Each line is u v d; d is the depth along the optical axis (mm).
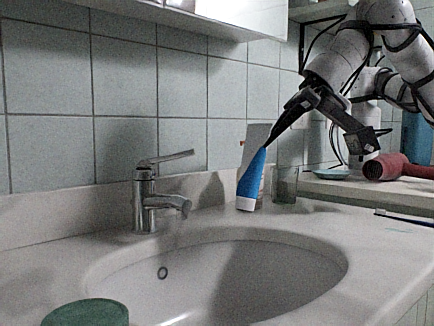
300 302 733
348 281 507
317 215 870
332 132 1307
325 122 1373
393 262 578
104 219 738
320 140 1361
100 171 745
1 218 604
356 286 491
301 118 1241
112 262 602
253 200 676
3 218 607
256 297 781
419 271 543
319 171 1191
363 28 658
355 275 527
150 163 708
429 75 735
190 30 865
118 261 617
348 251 628
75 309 325
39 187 663
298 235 738
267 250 782
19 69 622
